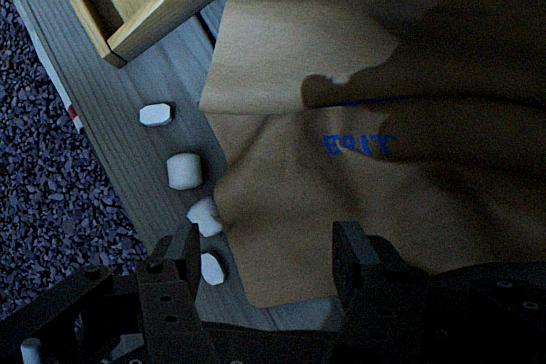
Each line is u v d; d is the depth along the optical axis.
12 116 1.397
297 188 0.323
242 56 0.313
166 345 0.084
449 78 0.249
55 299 0.125
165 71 0.397
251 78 0.310
